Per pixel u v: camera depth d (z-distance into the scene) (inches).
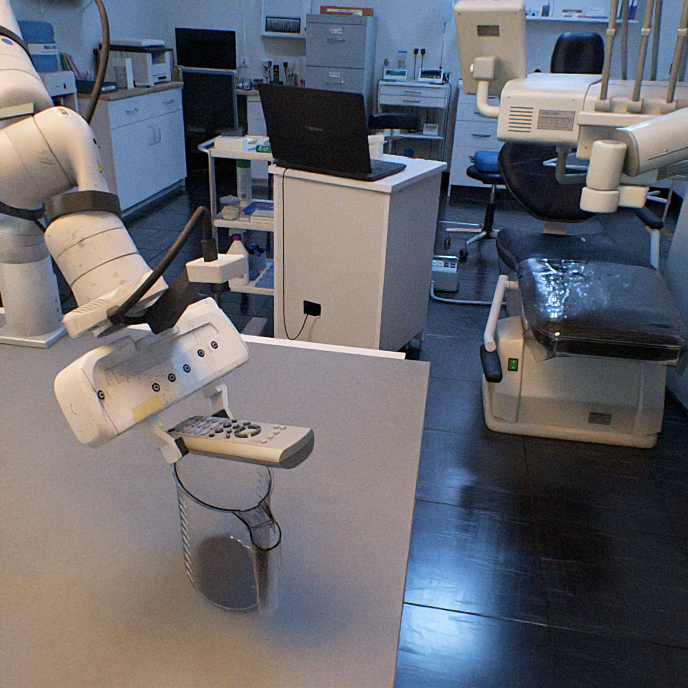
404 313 105.02
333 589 28.96
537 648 60.89
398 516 33.41
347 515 33.31
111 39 186.55
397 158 105.49
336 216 94.34
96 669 25.03
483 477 83.49
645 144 42.02
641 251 173.21
